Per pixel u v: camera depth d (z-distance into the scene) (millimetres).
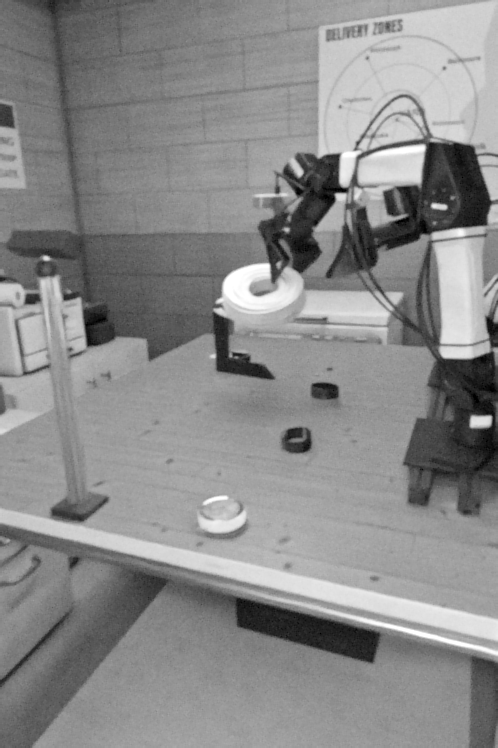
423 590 616
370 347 1662
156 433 1073
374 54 2176
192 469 920
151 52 2494
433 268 2328
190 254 2708
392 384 1318
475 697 1534
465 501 759
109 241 2850
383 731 1196
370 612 636
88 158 2758
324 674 1346
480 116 2108
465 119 2128
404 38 2124
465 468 806
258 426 1091
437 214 810
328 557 679
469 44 2056
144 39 2489
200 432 1071
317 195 1017
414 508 782
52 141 2665
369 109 2238
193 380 1397
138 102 2582
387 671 1349
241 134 2455
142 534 740
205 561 695
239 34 2339
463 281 822
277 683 1325
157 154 2622
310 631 1415
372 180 914
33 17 2495
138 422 1132
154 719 1241
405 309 2417
